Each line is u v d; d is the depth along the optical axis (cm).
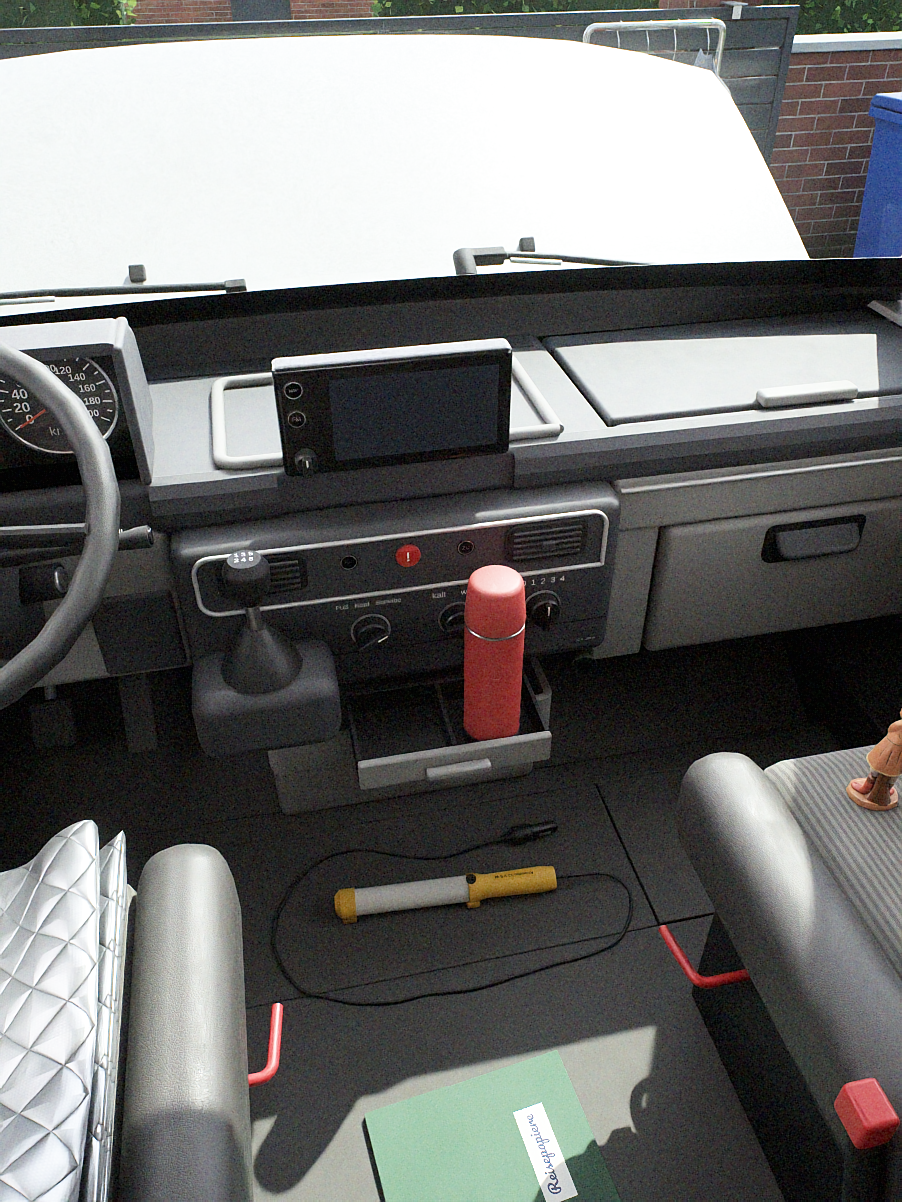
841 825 90.4
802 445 116.0
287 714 105.8
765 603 132.6
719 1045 110.2
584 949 122.4
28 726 141.5
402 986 118.4
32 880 79.7
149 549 106.4
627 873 131.9
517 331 135.7
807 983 76.5
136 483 102.3
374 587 110.1
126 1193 63.8
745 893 84.9
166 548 107.0
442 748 111.0
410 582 110.8
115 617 110.3
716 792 91.6
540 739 112.5
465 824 139.1
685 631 132.6
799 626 137.0
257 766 143.3
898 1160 66.4
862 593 135.6
